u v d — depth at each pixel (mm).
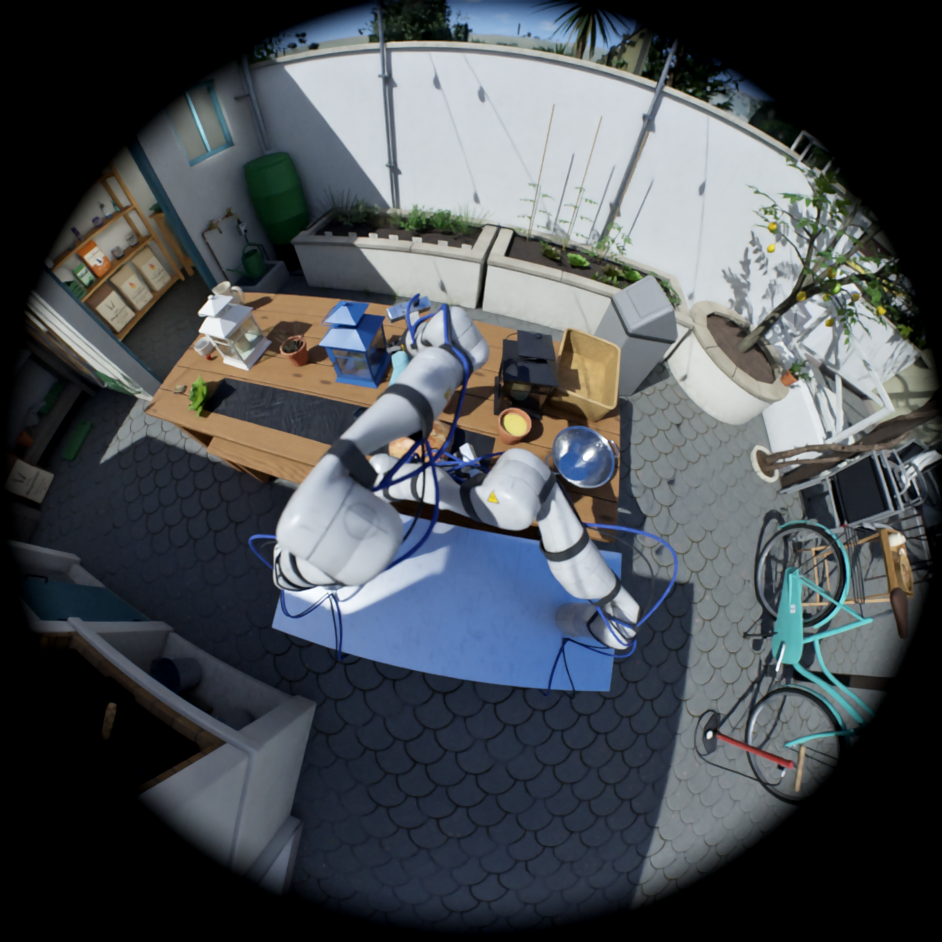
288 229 2157
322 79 1265
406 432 338
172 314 2270
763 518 1855
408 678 1337
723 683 1365
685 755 1187
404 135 1672
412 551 354
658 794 1090
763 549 1641
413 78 1280
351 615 795
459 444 1043
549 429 1099
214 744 627
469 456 729
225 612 1347
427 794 1088
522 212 2133
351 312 866
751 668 1399
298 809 962
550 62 1084
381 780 1095
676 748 1208
